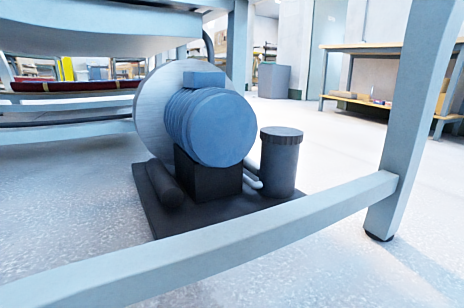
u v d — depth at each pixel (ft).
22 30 3.011
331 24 13.551
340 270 1.723
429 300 1.448
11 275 1.493
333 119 8.298
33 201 2.362
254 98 13.669
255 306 1.416
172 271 0.885
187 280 0.942
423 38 1.482
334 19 13.558
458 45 5.455
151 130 2.555
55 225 2.008
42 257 1.642
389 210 1.920
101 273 0.777
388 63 8.916
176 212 2.114
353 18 9.813
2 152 3.773
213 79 2.181
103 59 32.656
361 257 1.856
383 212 1.973
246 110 2.068
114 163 3.546
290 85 14.265
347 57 10.530
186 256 0.908
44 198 2.434
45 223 2.024
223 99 1.917
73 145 4.322
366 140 5.676
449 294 1.498
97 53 5.902
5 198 2.394
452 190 3.123
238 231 1.083
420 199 2.838
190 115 1.913
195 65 2.577
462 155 4.929
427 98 1.548
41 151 3.911
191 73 2.117
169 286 0.901
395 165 1.824
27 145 4.205
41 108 5.048
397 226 2.061
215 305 1.408
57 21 2.706
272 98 13.604
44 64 27.319
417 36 1.510
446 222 2.343
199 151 1.956
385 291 1.519
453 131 7.142
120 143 4.546
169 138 2.699
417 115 1.610
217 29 21.256
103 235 1.948
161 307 1.357
